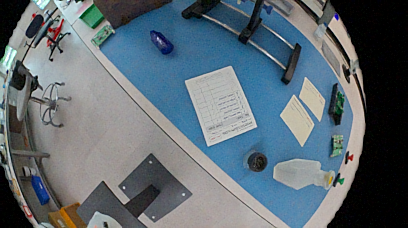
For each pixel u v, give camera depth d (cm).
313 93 26.9
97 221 39.1
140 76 33.8
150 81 33.2
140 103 32.8
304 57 28.9
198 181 103.5
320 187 21.3
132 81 33.9
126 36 37.2
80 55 145.2
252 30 29.4
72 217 94.2
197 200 100.6
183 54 33.4
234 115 29.1
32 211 38.9
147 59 34.5
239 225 90.2
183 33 34.6
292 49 28.4
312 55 28.5
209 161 28.7
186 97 31.4
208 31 33.8
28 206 36.3
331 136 23.5
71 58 148.2
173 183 104.5
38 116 144.5
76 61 144.5
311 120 25.9
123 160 114.0
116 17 33.7
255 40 31.7
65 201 114.4
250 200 25.6
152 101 32.3
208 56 32.5
